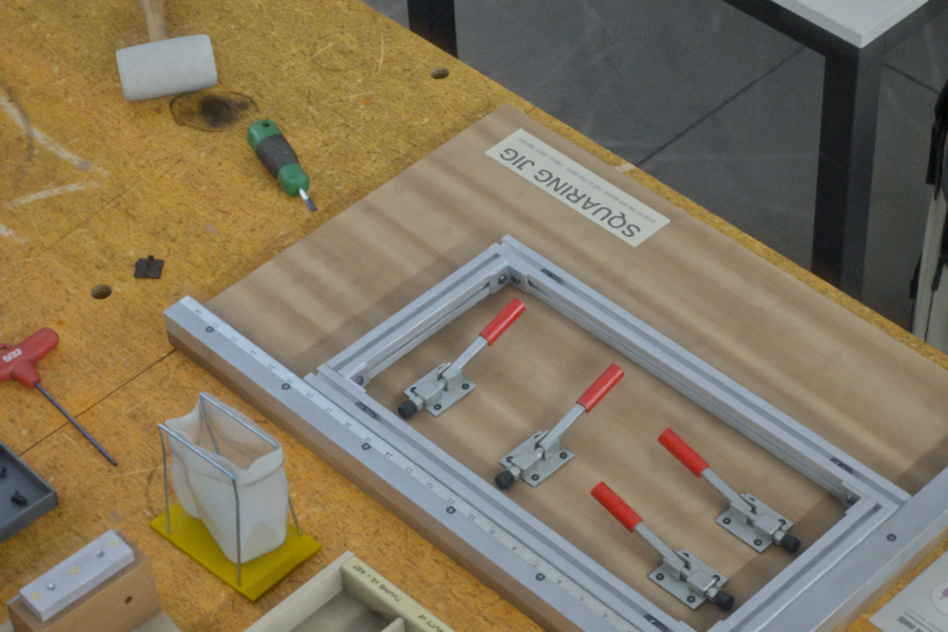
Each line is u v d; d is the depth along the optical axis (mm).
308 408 2085
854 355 2131
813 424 2074
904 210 3624
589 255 2239
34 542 2043
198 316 2174
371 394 2124
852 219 2901
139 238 2312
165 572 2012
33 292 2265
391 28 2529
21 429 2138
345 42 2516
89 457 2110
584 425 2086
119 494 2077
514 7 4028
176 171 2381
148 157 2398
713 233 2253
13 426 2141
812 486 2023
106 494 2078
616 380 2077
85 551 1904
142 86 2427
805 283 2225
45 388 2174
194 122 2434
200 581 2004
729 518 1998
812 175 3690
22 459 2112
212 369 2166
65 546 2038
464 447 2074
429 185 2320
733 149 3743
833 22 2700
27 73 2505
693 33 3956
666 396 2106
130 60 2423
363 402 2083
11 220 2340
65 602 1878
